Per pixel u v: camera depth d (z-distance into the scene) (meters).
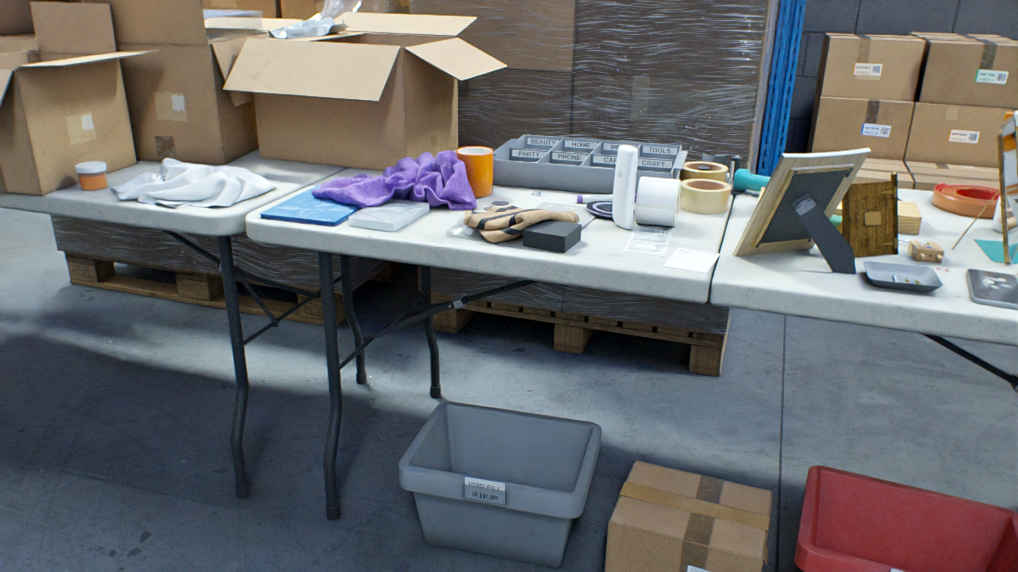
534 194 1.744
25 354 2.600
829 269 1.335
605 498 1.942
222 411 2.290
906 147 3.602
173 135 1.940
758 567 1.496
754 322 2.921
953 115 3.493
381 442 2.155
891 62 3.544
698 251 1.407
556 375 2.521
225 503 1.903
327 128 1.928
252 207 1.626
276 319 1.977
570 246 1.411
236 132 1.995
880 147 3.633
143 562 1.712
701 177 1.736
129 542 1.770
